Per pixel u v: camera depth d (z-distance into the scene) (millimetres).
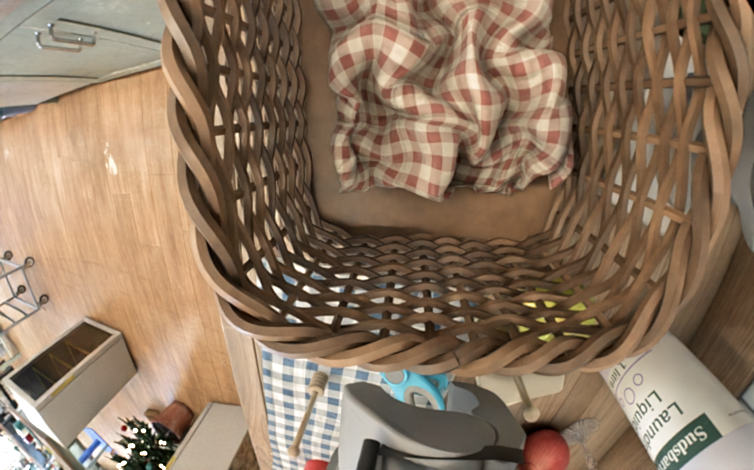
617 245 134
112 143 1305
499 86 156
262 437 434
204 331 1667
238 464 1505
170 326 1734
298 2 182
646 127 106
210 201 130
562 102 139
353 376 326
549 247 192
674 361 160
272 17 159
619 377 207
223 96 133
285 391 362
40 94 972
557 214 197
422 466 108
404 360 132
